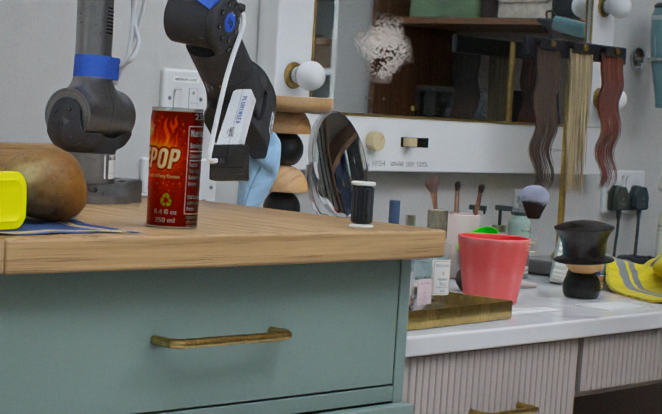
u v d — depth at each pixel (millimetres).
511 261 2303
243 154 1909
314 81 2441
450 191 2828
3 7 2177
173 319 1615
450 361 2026
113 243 1505
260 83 2008
